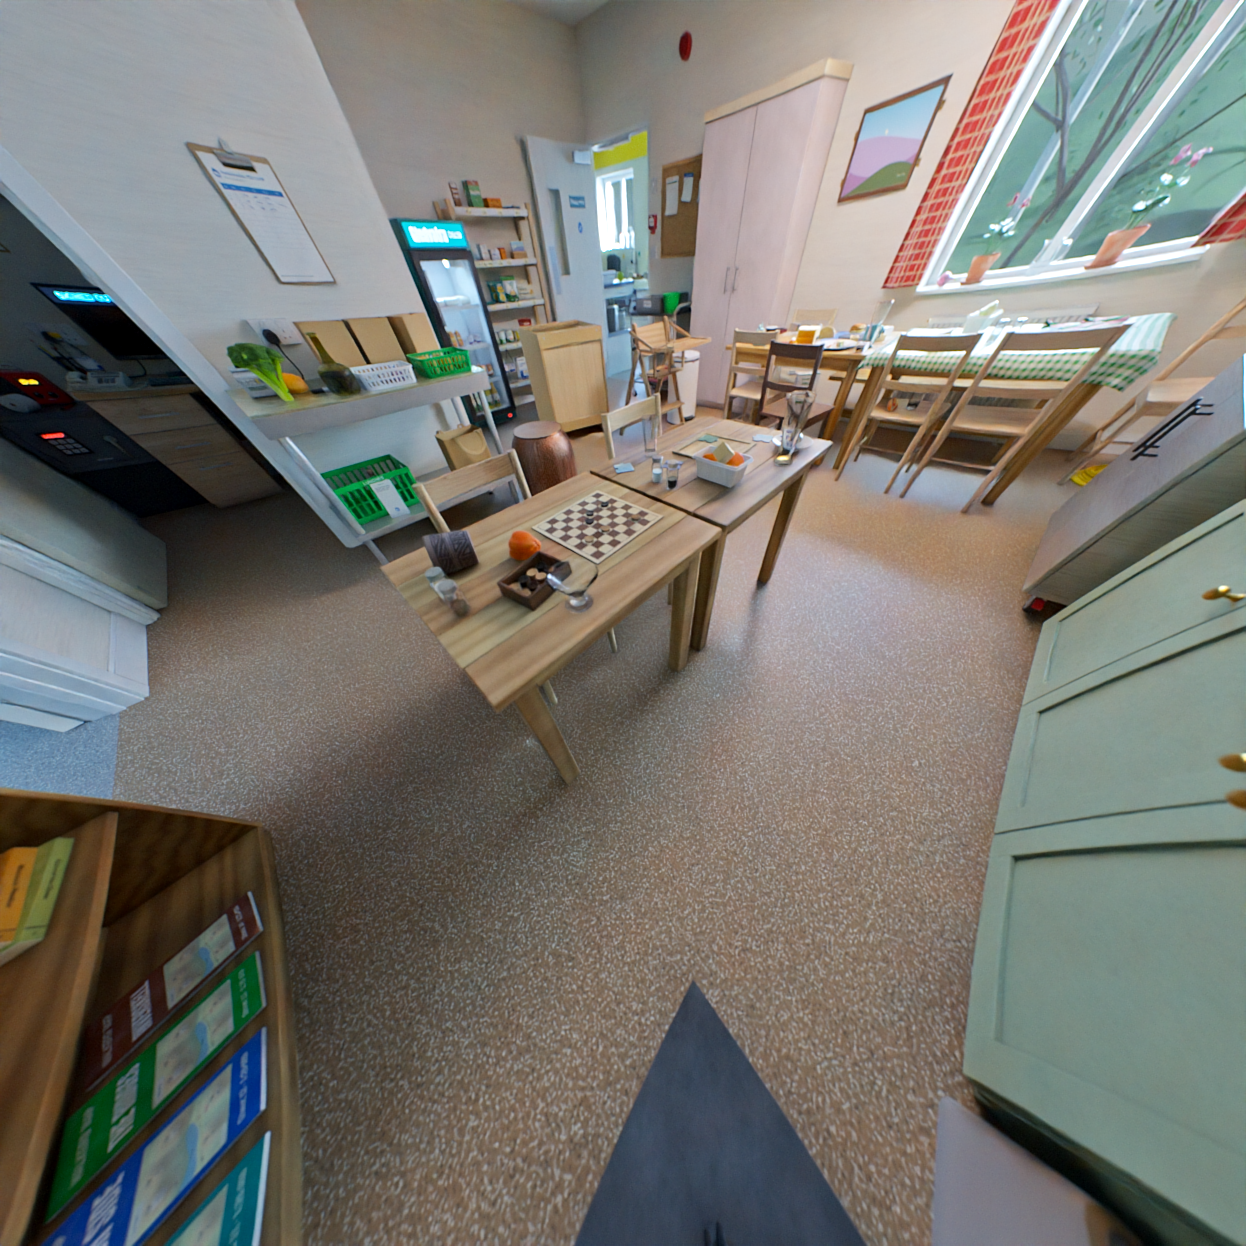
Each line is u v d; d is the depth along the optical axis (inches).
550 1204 28.58
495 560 36.95
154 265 59.53
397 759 51.66
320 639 69.85
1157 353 65.48
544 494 46.91
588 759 49.80
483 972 36.01
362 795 48.52
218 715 59.20
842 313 119.80
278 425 58.46
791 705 53.76
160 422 96.38
